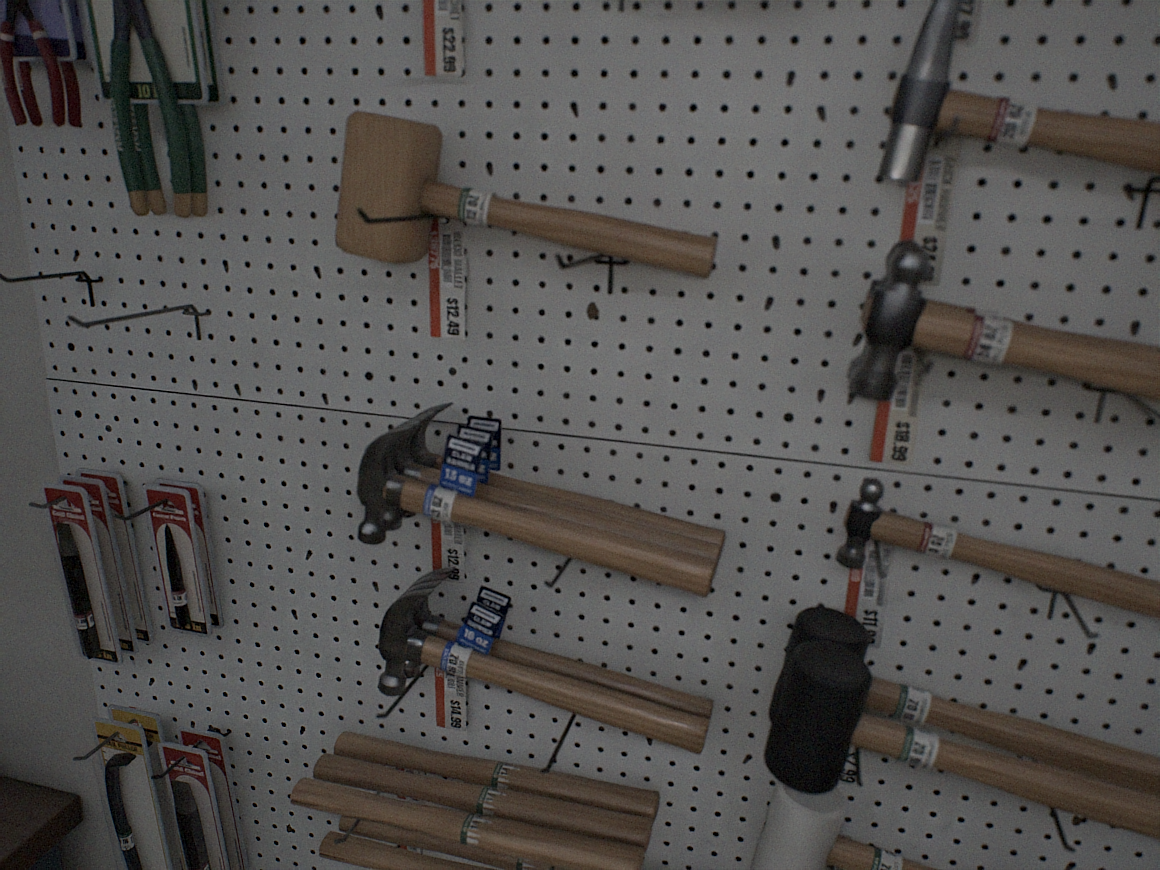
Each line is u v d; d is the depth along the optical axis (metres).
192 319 0.924
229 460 0.964
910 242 0.685
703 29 0.718
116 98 0.818
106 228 0.919
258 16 0.811
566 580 0.898
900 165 0.667
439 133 0.767
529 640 0.930
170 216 0.895
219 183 0.924
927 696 0.780
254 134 0.846
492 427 0.839
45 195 0.927
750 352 0.783
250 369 0.923
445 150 0.802
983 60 0.673
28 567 1.158
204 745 1.099
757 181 0.741
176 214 0.846
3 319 1.051
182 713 1.093
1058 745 0.755
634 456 0.840
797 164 0.729
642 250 0.723
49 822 1.209
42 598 1.168
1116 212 0.680
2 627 1.204
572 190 0.783
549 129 0.773
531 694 0.858
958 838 0.867
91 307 0.953
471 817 0.866
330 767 0.937
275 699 1.046
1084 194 0.682
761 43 0.754
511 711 0.969
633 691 0.867
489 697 0.965
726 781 0.917
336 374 0.898
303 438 0.931
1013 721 0.766
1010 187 0.693
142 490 0.951
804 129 0.720
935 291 0.729
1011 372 0.732
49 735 1.242
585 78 0.752
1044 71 0.665
